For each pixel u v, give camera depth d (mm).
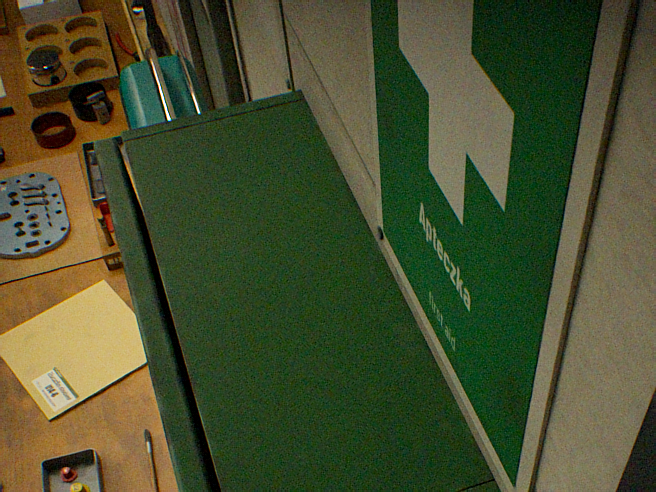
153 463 1376
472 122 286
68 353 1511
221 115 572
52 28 2069
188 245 502
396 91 360
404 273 447
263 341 459
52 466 1373
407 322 464
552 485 328
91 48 2042
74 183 1776
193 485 410
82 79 1933
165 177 537
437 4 284
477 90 273
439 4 282
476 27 259
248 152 549
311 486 407
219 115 572
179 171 540
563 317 263
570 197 233
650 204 199
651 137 190
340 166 536
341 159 526
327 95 508
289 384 442
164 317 474
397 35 335
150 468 1368
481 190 298
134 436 1415
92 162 1812
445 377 440
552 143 233
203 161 545
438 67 302
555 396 296
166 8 1519
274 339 459
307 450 419
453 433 422
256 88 808
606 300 236
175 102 873
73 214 1722
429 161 345
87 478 1367
